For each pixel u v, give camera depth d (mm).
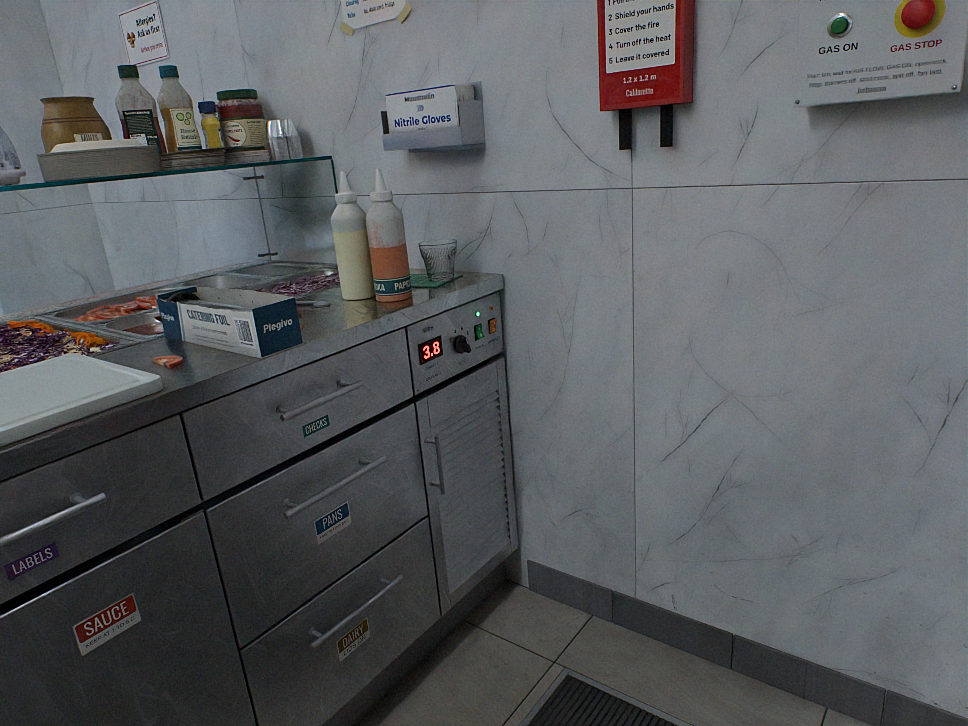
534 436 1698
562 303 1526
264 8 1813
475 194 1579
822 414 1253
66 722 925
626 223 1373
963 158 1012
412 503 1456
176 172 1470
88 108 1549
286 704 1242
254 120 1846
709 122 1215
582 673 1572
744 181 1210
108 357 1175
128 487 951
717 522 1456
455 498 1581
